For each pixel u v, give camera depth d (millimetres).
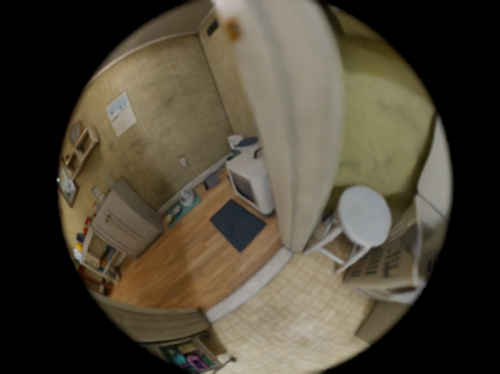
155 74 431
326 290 375
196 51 528
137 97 445
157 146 880
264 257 648
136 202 750
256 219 863
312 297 375
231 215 951
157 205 1091
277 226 789
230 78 797
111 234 417
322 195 198
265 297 449
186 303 421
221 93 1049
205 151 1338
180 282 558
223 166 1524
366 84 123
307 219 271
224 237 820
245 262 648
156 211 1097
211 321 326
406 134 95
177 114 887
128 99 371
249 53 83
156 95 599
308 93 91
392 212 253
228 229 853
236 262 658
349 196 316
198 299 459
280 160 195
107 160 437
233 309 406
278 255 632
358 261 367
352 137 295
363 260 313
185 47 402
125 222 570
